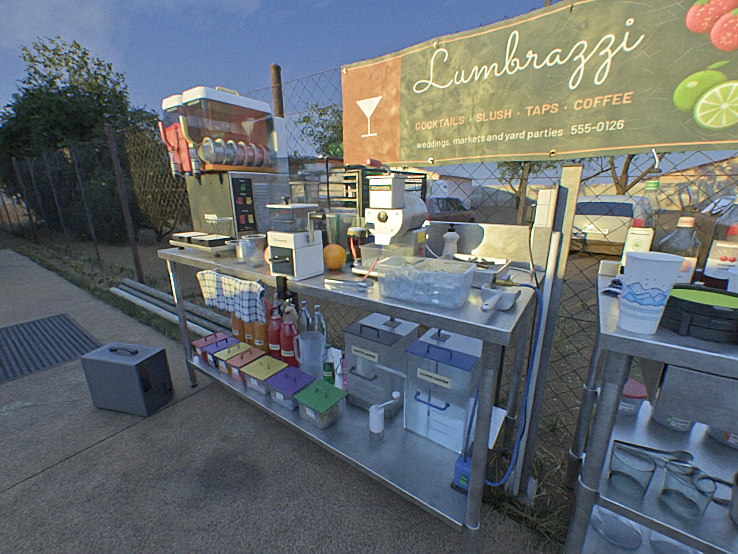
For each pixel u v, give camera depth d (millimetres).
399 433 1277
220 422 1623
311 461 1386
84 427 1595
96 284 3937
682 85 913
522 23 1099
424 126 1382
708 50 869
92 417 1665
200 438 1519
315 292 1033
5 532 1103
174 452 1438
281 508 1181
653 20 916
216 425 1603
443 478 1076
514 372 1303
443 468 1115
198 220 1724
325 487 1263
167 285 3934
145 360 1635
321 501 1207
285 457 1407
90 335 2616
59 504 1201
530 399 1098
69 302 3417
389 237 1109
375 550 1041
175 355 2293
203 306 3050
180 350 2365
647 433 927
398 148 1475
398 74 1393
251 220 1598
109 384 1649
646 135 980
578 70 1045
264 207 1660
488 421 811
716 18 850
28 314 3086
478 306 842
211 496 1229
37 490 1258
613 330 648
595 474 740
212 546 1056
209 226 1672
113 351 1699
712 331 597
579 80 1046
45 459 1404
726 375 551
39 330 2711
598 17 985
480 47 1187
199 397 1822
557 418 1561
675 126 941
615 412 692
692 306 612
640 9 926
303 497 1223
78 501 1212
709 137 908
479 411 814
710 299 646
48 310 3188
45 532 1102
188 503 1202
